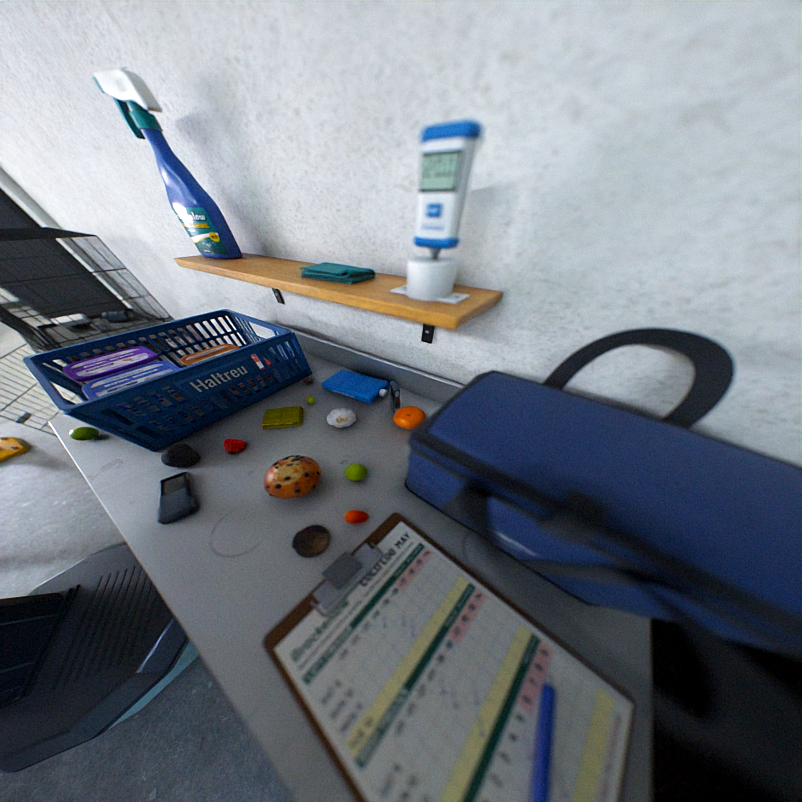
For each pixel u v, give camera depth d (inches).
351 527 13.79
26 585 35.70
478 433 8.54
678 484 7.01
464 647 9.95
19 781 23.61
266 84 11.80
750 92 6.20
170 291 43.55
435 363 20.11
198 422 19.12
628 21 6.36
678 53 6.32
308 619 10.60
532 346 14.45
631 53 6.64
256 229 19.72
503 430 8.64
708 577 5.36
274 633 10.30
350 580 11.62
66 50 16.67
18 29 17.57
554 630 3.18
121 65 15.26
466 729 8.39
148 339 22.11
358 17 8.73
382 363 22.72
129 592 28.12
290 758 8.04
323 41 9.66
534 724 8.48
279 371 22.45
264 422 19.62
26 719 21.18
